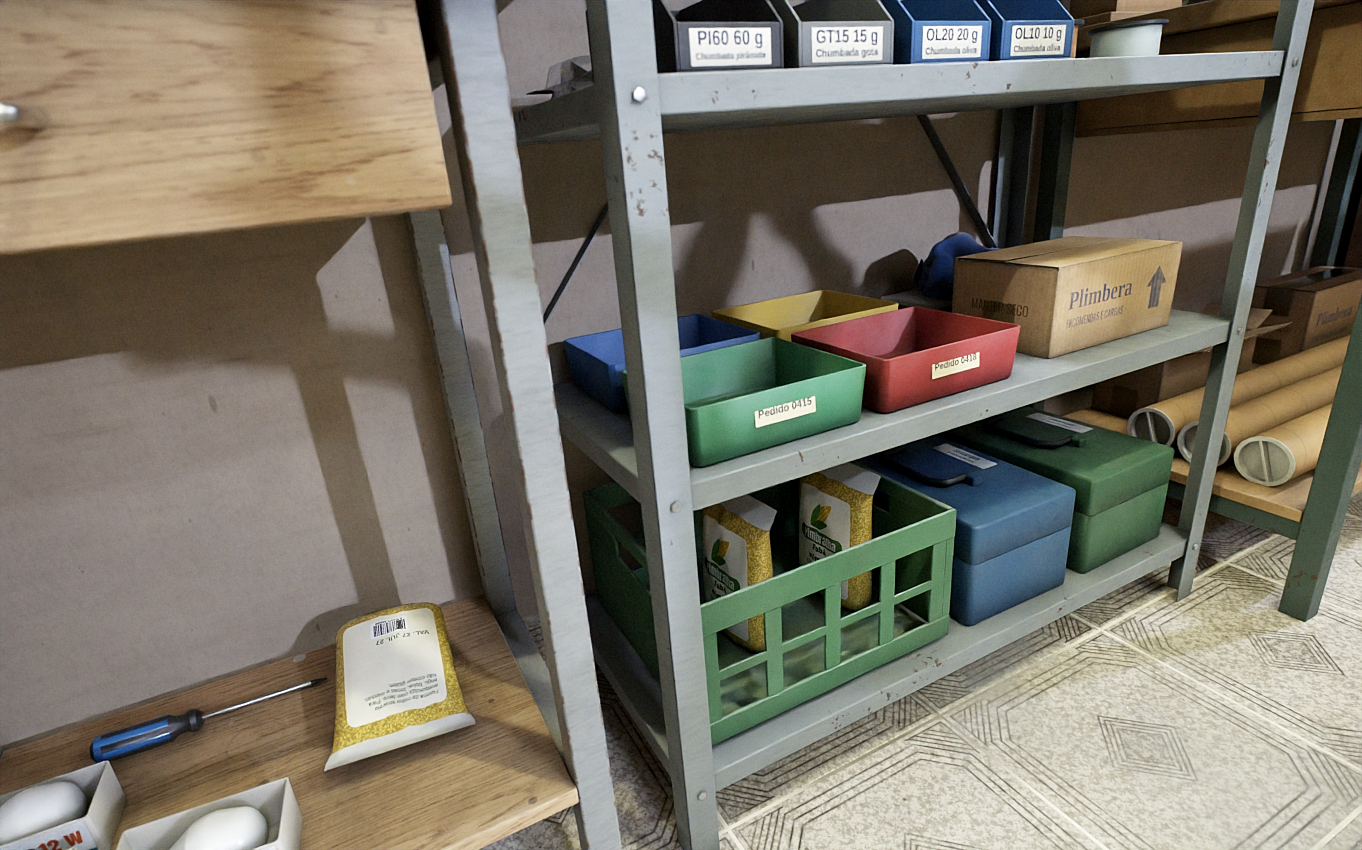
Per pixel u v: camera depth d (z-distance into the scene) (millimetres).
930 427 749
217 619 864
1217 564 1200
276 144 415
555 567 582
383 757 717
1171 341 909
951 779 846
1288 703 910
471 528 933
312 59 412
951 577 883
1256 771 821
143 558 809
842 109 687
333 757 682
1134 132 1126
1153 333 941
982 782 838
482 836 626
